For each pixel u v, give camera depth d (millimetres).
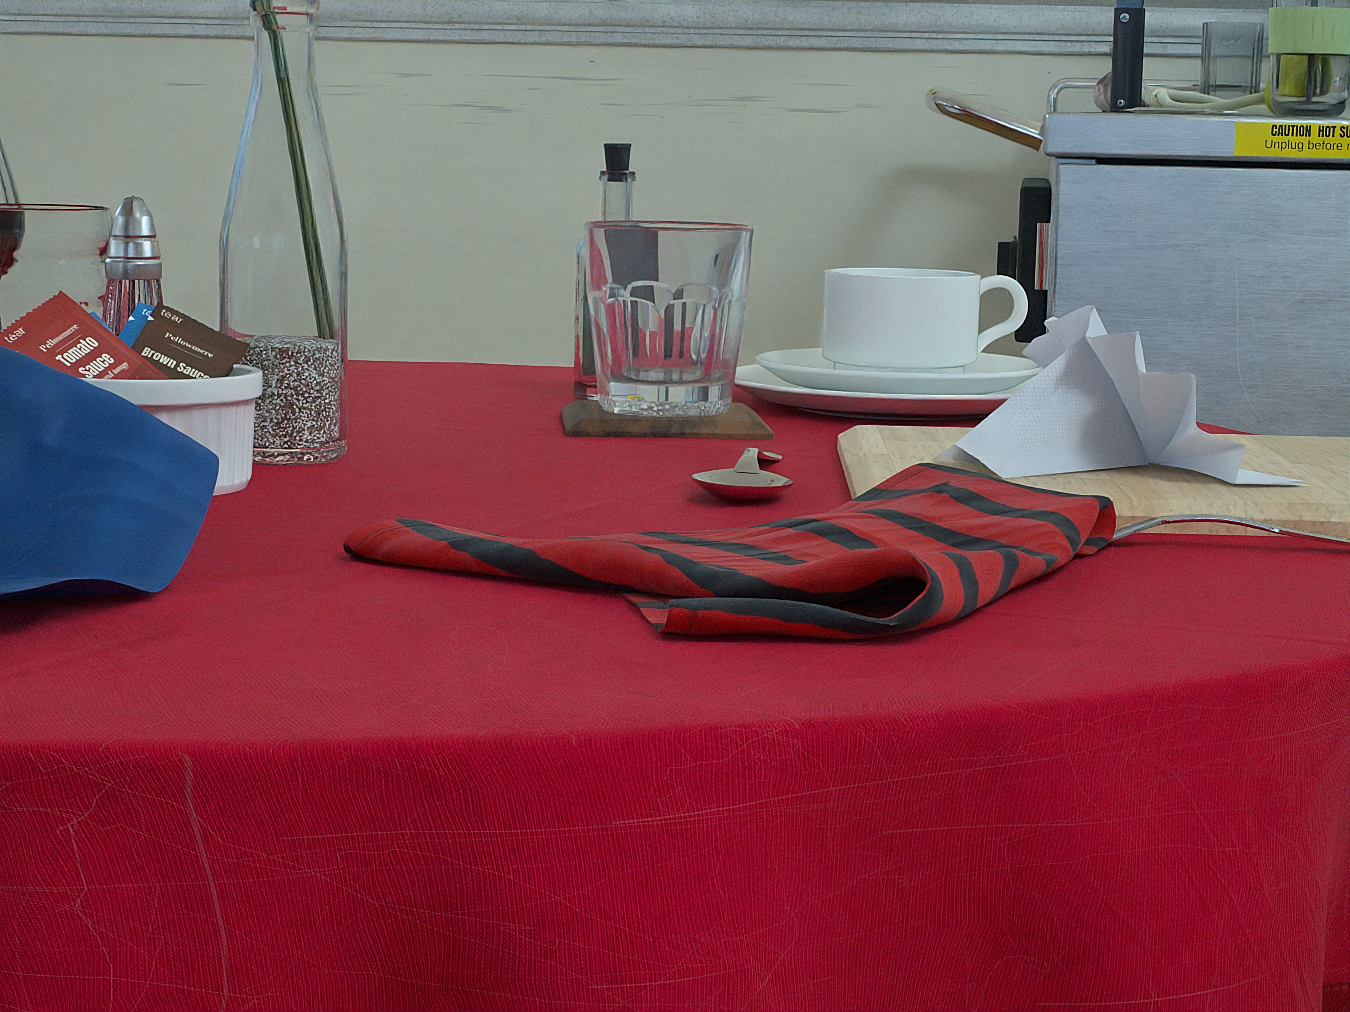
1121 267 2535
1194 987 768
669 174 3317
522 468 1211
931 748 731
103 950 666
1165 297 2533
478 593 895
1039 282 2535
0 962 665
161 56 3376
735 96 3295
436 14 3306
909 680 770
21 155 3415
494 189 3346
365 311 3386
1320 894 809
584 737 696
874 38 3256
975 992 756
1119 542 1036
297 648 797
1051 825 750
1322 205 2505
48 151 3410
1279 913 789
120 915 668
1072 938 756
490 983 688
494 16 3297
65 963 664
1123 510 1063
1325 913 814
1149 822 766
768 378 1533
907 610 820
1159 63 3228
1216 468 1120
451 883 687
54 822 670
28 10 3370
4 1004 663
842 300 1463
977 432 1136
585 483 1166
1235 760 785
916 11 3236
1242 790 786
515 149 3337
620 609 872
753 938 708
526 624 843
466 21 3305
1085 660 805
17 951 665
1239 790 785
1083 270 2539
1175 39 3209
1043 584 937
